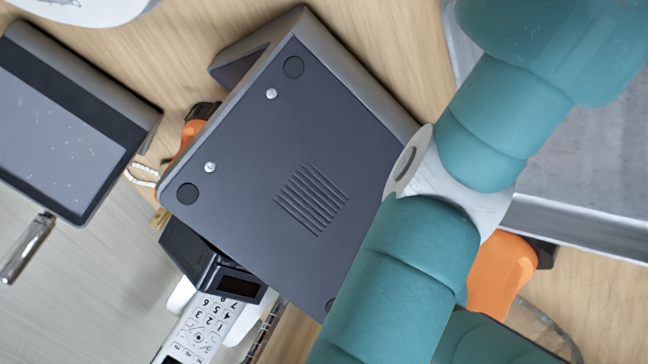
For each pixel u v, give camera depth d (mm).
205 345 683
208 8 341
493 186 77
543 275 412
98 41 441
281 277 310
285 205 302
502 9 70
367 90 304
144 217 770
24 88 458
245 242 299
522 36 69
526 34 69
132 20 393
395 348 73
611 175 289
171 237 392
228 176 289
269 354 495
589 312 425
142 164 625
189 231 380
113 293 754
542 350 103
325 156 303
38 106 461
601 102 73
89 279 719
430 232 76
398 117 314
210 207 289
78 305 713
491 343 106
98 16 361
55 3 374
